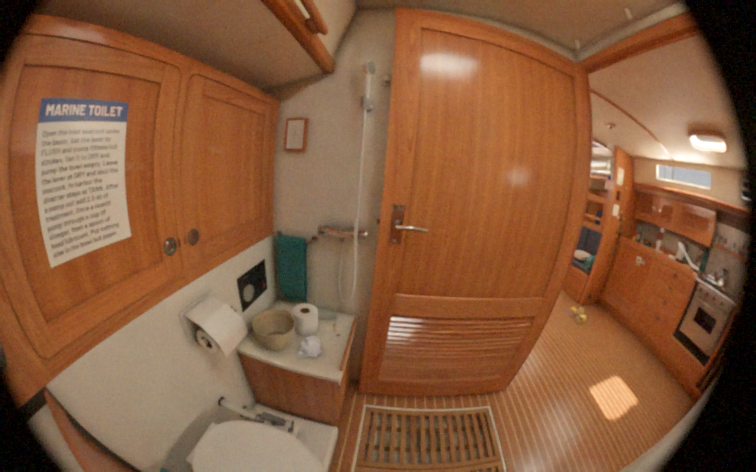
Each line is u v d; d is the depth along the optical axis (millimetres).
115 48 140
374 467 564
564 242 693
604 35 261
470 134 670
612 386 551
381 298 837
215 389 509
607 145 1351
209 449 278
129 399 190
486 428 697
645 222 1210
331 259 929
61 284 116
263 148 771
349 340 783
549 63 530
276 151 858
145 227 330
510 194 697
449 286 805
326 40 605
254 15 331
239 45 435
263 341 654
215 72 433
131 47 172
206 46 380
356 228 802
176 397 337
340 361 695
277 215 921
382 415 870
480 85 621
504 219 721
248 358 663
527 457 433
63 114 92
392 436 733
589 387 669
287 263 888
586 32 347
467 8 553
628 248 1242
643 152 905
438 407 892
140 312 297
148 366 282
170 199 393
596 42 324
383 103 756
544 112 601
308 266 954
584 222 2253
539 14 419
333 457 604
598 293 1593
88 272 182
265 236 875
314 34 507
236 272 687
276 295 1010
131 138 260
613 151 1378
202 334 438
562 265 716
